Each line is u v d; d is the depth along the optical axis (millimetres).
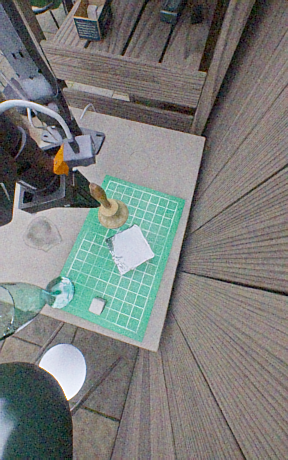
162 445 238
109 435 967
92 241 405
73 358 824
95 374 1044
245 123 257
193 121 541
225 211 242
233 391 126
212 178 370
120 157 471
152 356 516
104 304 357
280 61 196
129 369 1050
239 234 183
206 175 445
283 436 83
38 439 390
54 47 449
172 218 419
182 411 206
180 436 193
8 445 364
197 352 206
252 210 170
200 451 148
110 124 501
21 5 388
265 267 129
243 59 385
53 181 218
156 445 263
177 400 230
